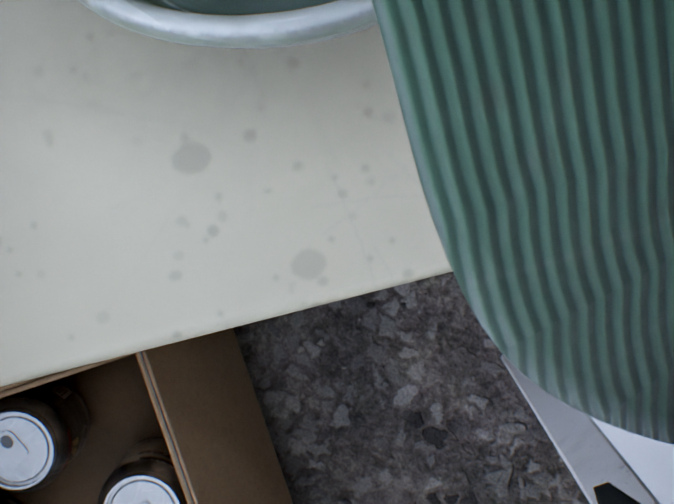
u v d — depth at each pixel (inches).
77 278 12.35
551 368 4.84
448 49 3.79
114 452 44.26
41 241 12.33
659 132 4.14
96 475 44.32
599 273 4.53
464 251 4.32
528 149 4.09
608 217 4.36
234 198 12.27
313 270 12.31
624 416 5.19
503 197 4.20
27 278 12.36
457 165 4.07
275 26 9.48
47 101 12.24
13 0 12.17
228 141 12.23
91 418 44.18
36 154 12.27
